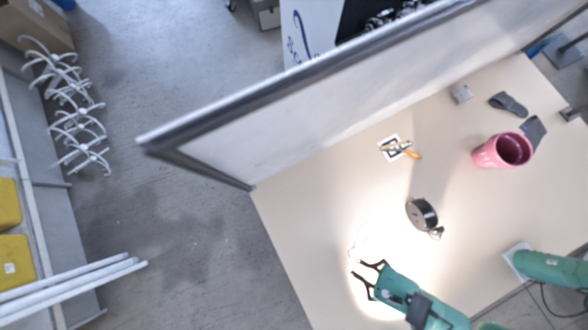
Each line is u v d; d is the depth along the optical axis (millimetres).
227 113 257
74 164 1554
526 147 744
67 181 1527
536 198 820
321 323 722
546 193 825
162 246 1438
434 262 767
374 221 796
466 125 883
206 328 1337
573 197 822
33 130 1487
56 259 1255
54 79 1530
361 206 807
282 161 694
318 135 615
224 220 1478
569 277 604
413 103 890
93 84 1694
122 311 1353
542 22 688
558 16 722
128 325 1337
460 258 771
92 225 1464
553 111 899
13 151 1258
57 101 1659
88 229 1458
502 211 808
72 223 1438
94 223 1467
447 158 851
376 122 876
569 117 881
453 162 848
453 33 411
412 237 785
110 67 1728
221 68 1736
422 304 425
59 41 1652
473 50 592
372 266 587
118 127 1618
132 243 1441
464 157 853
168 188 1522
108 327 1334
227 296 1376
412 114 891
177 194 1514
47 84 1690
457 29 402
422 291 556
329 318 726
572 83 1734
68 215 1438
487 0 313
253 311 1359
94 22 1819
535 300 1389
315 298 738
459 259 770
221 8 1864
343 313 729
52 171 1476
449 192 822
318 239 780
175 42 1785
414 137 869
